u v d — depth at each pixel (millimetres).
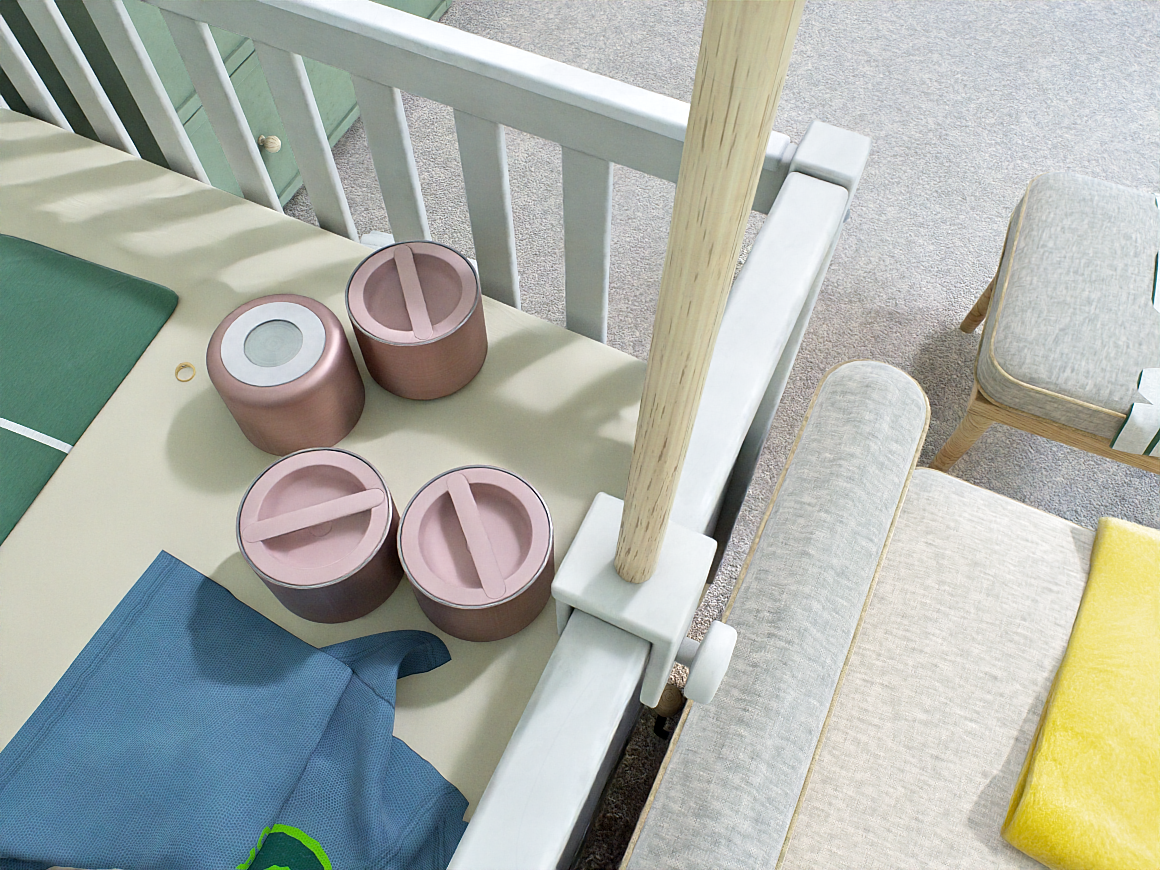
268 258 972
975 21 2097
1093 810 844
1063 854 829
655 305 1713
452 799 707
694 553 471
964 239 1789
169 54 1311
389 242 1747
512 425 874
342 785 706
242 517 720
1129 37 2070
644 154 708
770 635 783
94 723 739
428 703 750
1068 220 1306
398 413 880
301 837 693
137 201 1011
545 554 710
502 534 739
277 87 849
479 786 720
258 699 745
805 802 894
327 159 911
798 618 786
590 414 877
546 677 459
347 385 828
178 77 1343
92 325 919
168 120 977
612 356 915
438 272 862
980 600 971
